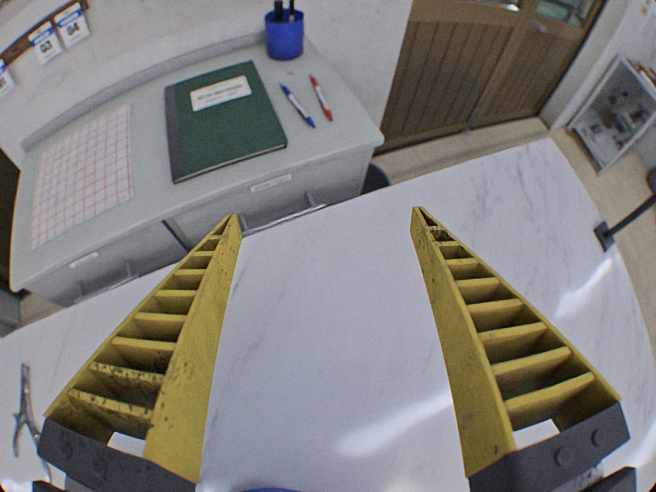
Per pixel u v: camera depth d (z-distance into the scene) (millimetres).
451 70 1237
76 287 509
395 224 499
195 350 76
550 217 529
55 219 434
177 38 540
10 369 335
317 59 615
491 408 54
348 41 749
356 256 475
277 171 495
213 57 612
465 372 70
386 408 390
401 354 421
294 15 559
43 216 434
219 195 483
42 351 367
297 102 541
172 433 56
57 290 480
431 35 1007
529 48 1213
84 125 527
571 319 448
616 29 890
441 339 90
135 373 62
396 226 498
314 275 460
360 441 370
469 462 59
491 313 77
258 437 364
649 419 340
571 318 448
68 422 52
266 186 530
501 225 512
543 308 455
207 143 492
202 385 77
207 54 599
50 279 439
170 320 77
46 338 378
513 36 1094
